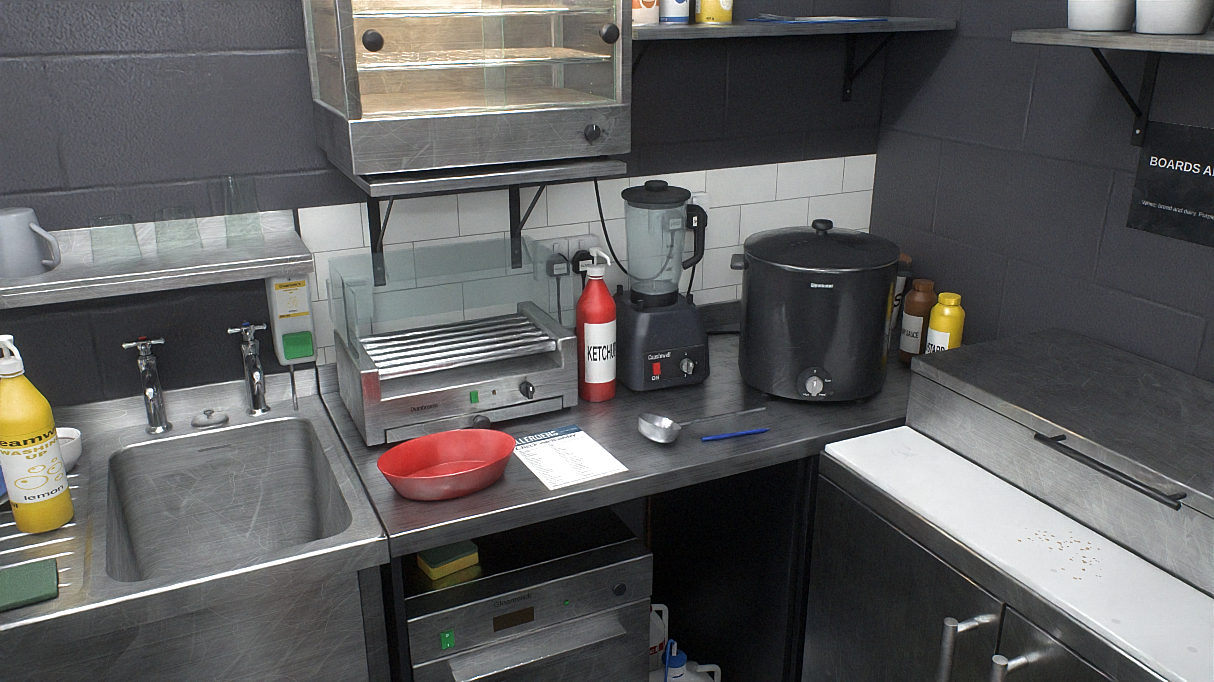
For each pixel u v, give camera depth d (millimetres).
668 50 2112
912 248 2380
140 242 1778
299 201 1879
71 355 1793
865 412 1914
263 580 1428
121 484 1780
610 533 1837
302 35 1788
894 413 1909
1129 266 1856
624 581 1764
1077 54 1888
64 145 1682
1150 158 1782
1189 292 1756
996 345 1874
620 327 2019
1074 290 1975
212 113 1765
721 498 2139
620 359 2019
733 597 2159
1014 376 1729
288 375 1963
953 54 2170
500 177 1636
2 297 1538
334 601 1497
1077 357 1814
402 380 1816
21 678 1328
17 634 1301
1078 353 1833
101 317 1794
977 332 2230
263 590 1433
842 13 2273
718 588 2217
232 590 1412
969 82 2140
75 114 1674
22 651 1311
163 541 1866
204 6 1706
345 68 1495
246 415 1910
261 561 1429
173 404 1884
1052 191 1987
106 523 1535
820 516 1830
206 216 1816
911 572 1616
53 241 1588
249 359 1819
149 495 1830
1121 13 1597
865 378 1928
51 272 1616
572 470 1688
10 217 1568
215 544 1911
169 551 1876
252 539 1940
